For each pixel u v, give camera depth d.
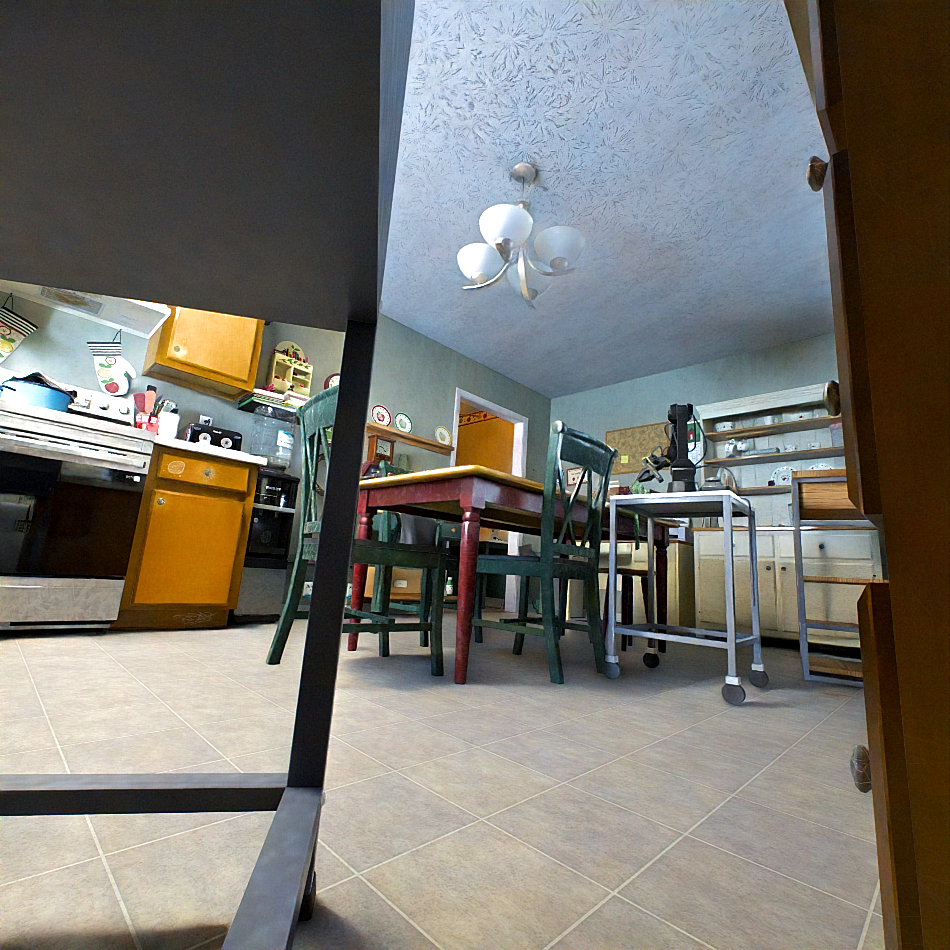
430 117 2.307
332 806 0.775
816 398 3.686
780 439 4.033
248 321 2.997
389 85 0.423
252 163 0.408
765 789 0.963
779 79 2.026
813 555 3.375
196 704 1.245
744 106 2.149
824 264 3.135
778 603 3.483
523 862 0.661
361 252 0.514
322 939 0.502
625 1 1.792
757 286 3.410
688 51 1.944
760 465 4.101
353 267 0.542
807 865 0.703
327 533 0.604
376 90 0.338
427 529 2.812
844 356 0.302
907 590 0.222
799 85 2.044
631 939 0.532
